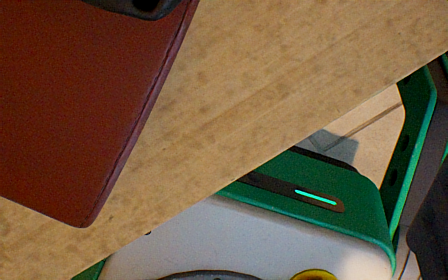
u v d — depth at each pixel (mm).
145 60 281
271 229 917
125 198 321
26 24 276
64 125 286
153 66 282
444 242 105
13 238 329
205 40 296
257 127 309
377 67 298
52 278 337
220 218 912
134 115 287
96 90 283
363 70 299
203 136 310
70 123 286
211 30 294
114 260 937
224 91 303
